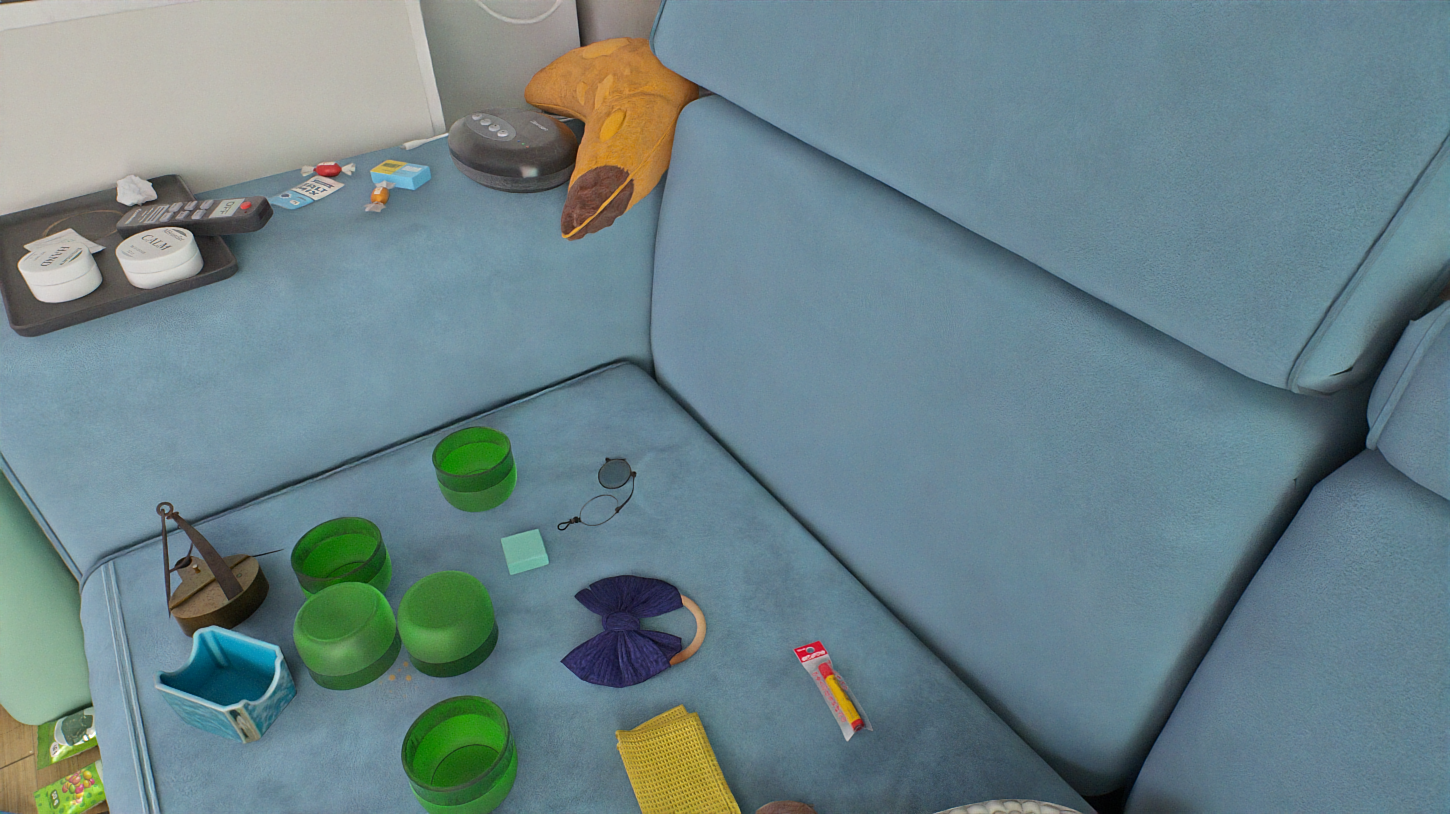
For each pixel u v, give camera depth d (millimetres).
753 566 931
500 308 1092
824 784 748
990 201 700
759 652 850
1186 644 676
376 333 1022
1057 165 661
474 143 1107
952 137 727
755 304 972
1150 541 650
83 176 1109
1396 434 519
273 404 995
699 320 1073
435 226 1065
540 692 820
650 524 979
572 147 1115
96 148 1101
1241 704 616
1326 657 566
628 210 1154
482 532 974
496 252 1077
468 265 1062
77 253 925
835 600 896
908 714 797
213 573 848
